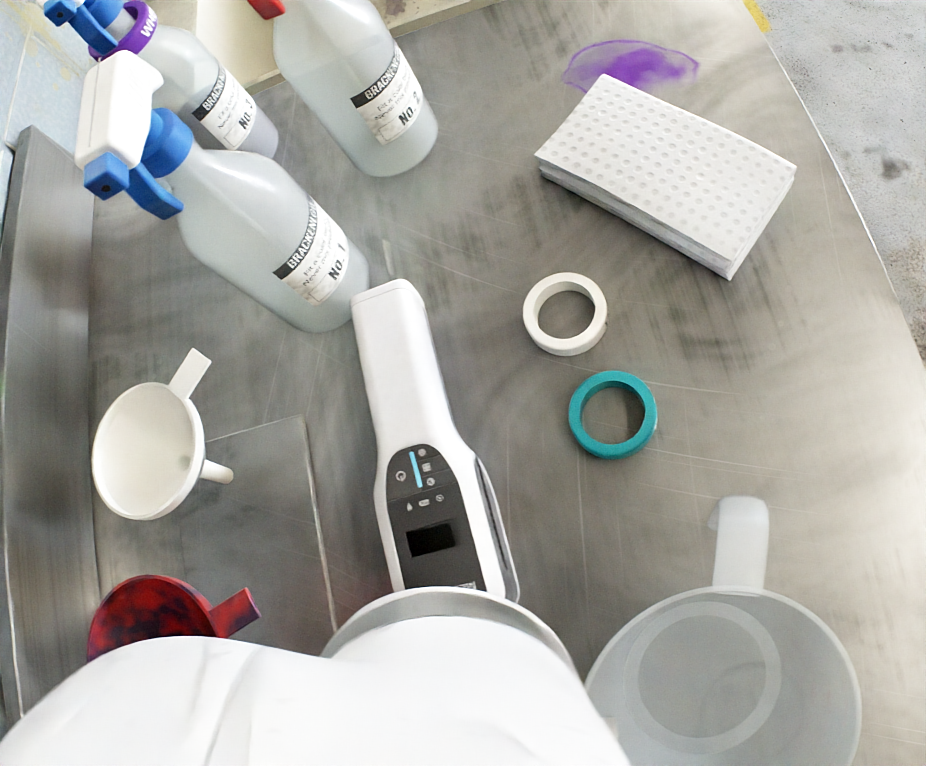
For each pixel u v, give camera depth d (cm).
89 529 53.0
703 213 43.4
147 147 32.5
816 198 44.4
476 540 39.1
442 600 17.5
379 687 11.9
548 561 43.3
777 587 38.9
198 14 75.2
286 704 10.9
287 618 46.3
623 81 51.0
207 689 10.9
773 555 39.5
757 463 41.2
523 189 50.8
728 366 43.3
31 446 49.1
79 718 9.5
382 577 45.9
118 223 62.3
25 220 53.8
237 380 53.2
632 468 43.4
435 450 41.0
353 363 50.8
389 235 52.9
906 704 34.5
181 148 33.5
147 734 9.6
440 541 39.8
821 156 45.1
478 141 53.1
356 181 55.2
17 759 8.4
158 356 56.2
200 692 10.8
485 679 12.8
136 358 56.9
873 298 41.6
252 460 50.4
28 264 53.2
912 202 128.0
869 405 40.0
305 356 52.1
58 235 57.9
